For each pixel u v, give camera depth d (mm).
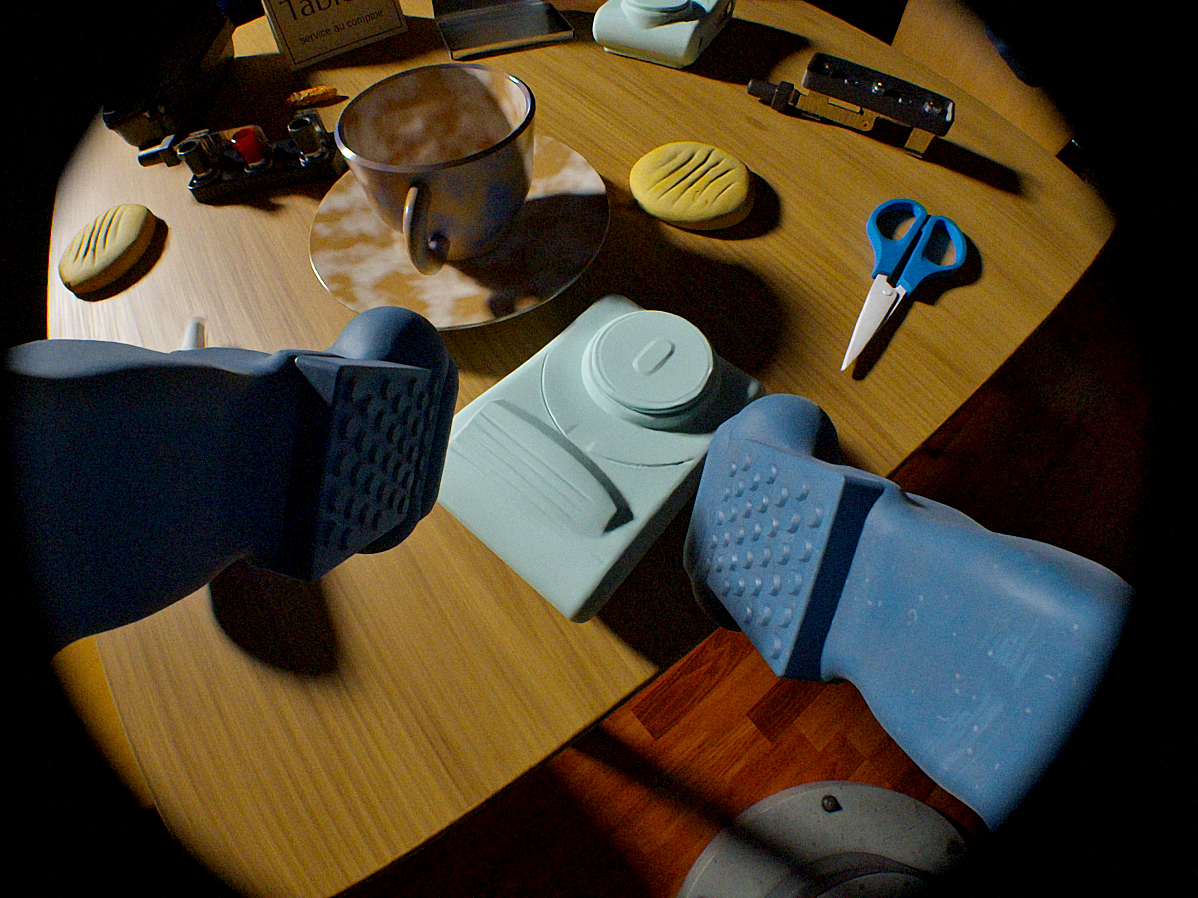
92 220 260
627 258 251
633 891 680
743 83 331
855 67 290
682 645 170
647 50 331
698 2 328
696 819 726
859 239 259
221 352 53
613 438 168
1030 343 1145
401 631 172
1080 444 1017
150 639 168
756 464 73
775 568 62
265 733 155
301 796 147
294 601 176
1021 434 1029
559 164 262
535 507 151
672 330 181
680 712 800
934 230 265
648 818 728
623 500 154
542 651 169
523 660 168
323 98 322
